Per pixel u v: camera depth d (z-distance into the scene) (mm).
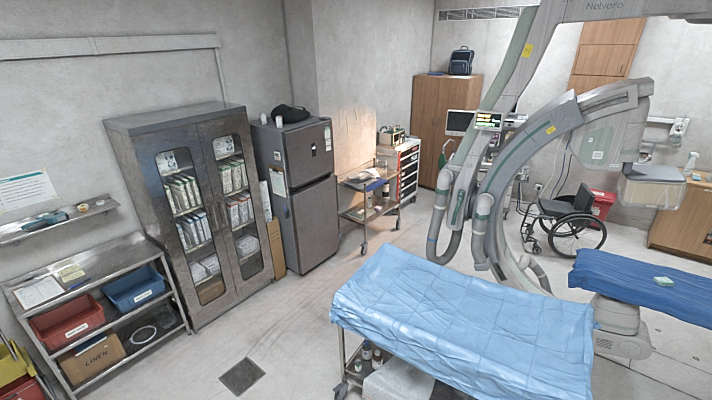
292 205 3387
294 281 3781
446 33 5149
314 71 3446
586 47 4103
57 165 2374
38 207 2359
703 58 3611
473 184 2679
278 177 3336
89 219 2614
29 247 2382
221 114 2709
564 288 3575
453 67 4995
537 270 3020
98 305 2565
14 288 2359
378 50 4396
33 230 2235
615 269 2443
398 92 5020
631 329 2497
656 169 2162
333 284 3721
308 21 3254
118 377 2771
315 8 3202
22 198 2279
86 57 2331
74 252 2599
